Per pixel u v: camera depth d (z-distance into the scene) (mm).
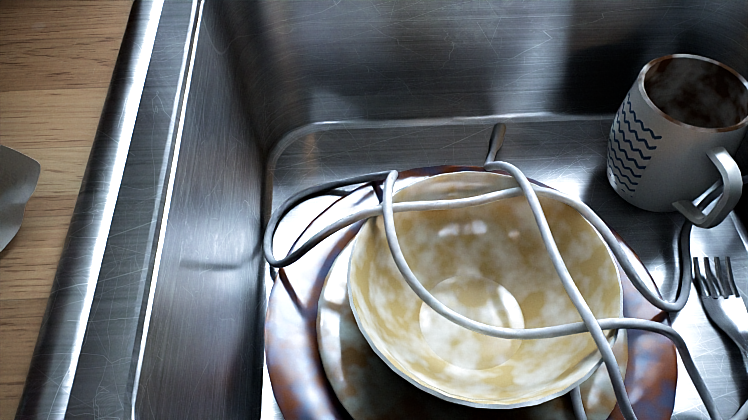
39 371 228
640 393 388
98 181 281
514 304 420
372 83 517
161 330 258
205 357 313
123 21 356
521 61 510
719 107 473
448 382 372
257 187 475
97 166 287
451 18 477
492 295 424
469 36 489
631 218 489
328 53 493
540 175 514
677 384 410
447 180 413
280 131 528
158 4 361
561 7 476
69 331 238
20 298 251
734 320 435
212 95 369
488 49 499
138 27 346
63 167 291
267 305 418
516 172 406
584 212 391
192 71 333
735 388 408
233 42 433
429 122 547
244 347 394
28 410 220
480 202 405
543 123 549
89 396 225
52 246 265
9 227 264
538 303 411
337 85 516
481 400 334
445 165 492
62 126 307
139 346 239
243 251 413
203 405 304
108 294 249
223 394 339
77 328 240
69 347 235
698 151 426
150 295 252
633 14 484
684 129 417
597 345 336
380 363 398
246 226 427
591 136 540
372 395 382
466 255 432
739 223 485
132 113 308
